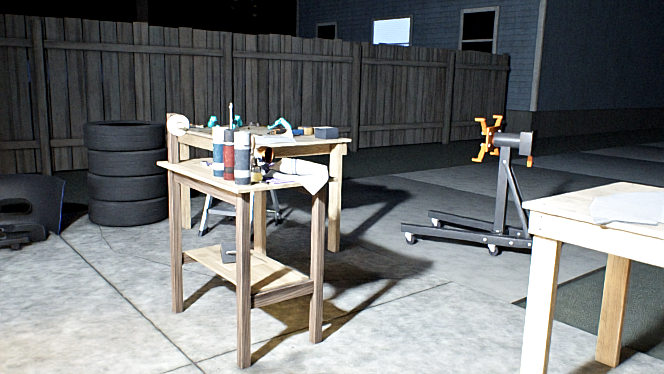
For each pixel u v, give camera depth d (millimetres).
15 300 2958
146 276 3357
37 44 6253
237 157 2167
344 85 9282
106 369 2299
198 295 3091
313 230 2477
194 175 2413
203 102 7764
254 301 2324
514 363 2439
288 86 8593
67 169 6795
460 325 2803
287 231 4411
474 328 2773
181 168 2561
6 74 6226
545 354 2007
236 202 2218
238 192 2130
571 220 1831
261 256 2780
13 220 4299
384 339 2630
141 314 2829
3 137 6310
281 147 3582
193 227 4452
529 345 2046
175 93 7488
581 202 1968
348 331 2703
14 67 6270
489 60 11587
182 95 7555
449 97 10785
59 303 2935
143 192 4414
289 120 8709
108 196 4346
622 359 2501
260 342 2567
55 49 6491
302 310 2931
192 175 2429
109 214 4356
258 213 3489
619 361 2482
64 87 6616
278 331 2682
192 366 2341
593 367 2423
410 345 2578
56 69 6531
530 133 3774
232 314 2858
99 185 4351
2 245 3731
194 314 2846
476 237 3954
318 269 2498
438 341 2625
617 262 2367
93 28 6714
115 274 3376
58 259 3615
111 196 4343
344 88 9292
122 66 6995
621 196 2072
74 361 2355
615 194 2106
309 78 8813
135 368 2313
